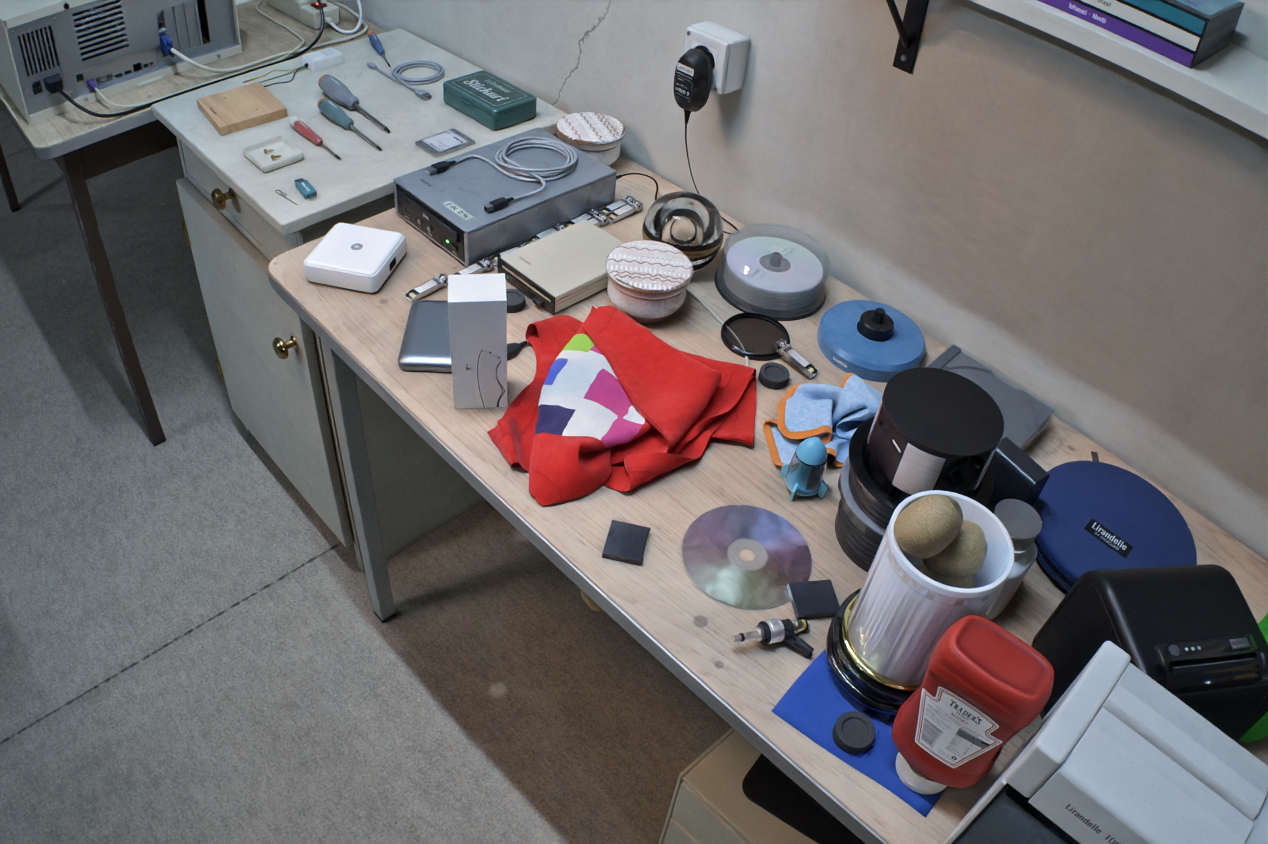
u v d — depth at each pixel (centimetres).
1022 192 93.3
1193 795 47.9
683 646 76.1
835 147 109.2
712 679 73.9
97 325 213.4
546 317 106.7
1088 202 87.9
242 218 134.4
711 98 120.3
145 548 166.6
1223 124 73.7
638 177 132.1
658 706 152.6
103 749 135.7
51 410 190.9
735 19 111.2
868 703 70.9
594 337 100.8
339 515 155.9
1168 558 81.1
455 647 158.0
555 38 137.5
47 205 253.0
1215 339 83.2
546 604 166.2
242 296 144.2
